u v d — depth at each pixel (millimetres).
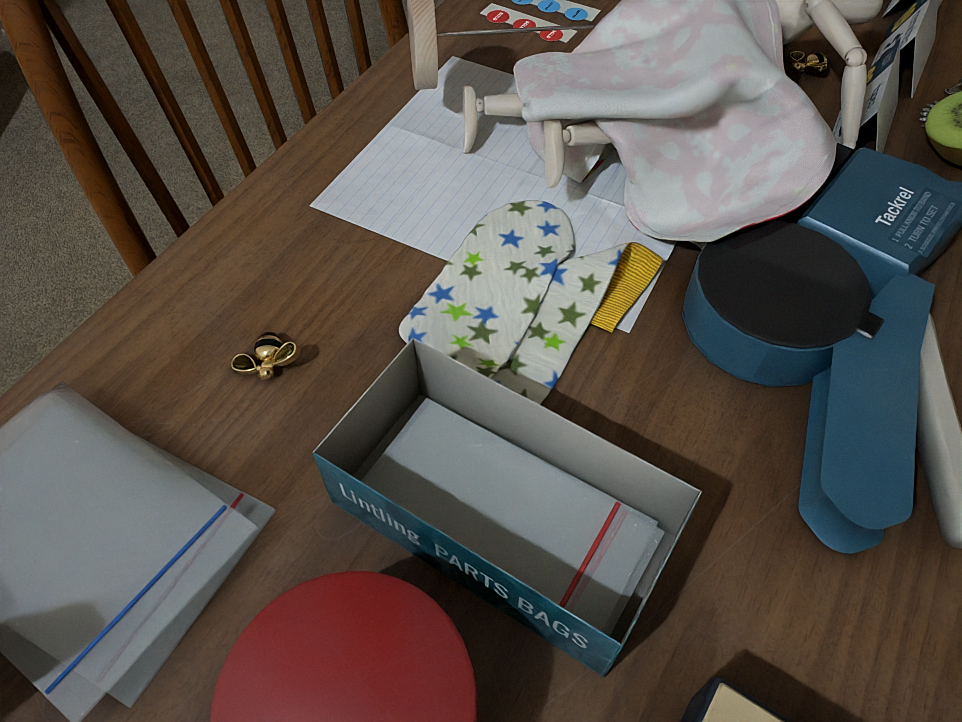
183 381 405
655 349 417
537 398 395
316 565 345
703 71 429
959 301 437
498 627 329
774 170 436
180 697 312
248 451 380
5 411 394
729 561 346
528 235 464
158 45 1892
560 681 316
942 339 420
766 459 377
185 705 310
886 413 353
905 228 415
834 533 342
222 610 333
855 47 462
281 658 267
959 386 402
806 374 392
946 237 417
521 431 364
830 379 364
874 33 599
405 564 345
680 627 328
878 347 375
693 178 462
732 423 389
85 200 1560
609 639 278
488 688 314
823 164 428
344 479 324
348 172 502
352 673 264
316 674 264
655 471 320
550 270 435
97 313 432
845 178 440
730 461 376
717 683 278
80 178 548
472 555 299
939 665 319
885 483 331
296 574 343
